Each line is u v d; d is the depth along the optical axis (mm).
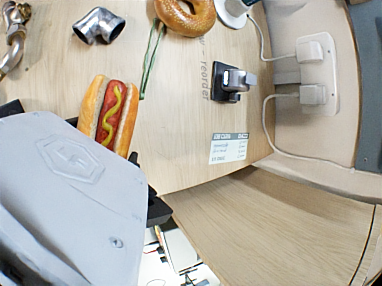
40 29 133
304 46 198
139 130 202
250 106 291
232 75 216
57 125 80
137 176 94
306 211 162
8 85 115
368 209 84
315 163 237
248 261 109
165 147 218
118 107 144
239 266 105
